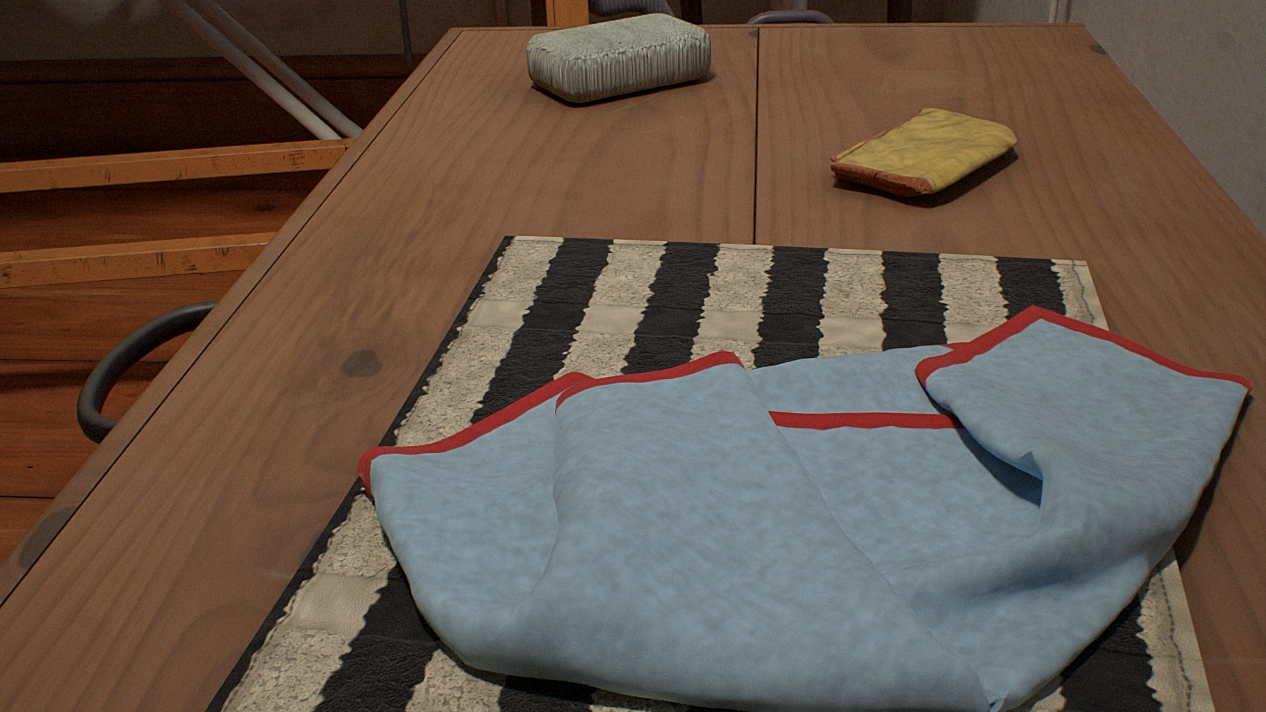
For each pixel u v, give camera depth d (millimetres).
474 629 298
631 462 336
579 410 376
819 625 292
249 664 309
